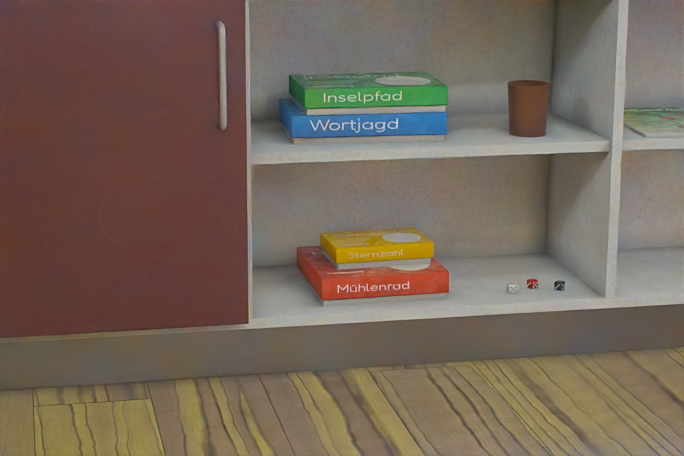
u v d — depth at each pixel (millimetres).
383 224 3008
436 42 2944
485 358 2815
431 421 2516
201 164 2537
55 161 2489
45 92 2460
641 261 3028
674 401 2610
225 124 2489
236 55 2507
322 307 2721
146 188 2528
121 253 2545
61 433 2459
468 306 2731
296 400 2609
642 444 2423
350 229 2997
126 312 2570
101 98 2480
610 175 2729
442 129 2706
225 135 2534
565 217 2967
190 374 2710
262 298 2773
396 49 2932
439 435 2456
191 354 2702
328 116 2671
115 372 2682
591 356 2838
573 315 2830
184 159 2530
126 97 2487
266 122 2891
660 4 3016
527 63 2990
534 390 2660
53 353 2653
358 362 2768
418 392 2648
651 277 2916
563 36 2933
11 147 2469
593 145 2718
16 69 2443
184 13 2474
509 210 3053
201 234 2565
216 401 2603
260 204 2950
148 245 2551
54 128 2476
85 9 2442
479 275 2926
